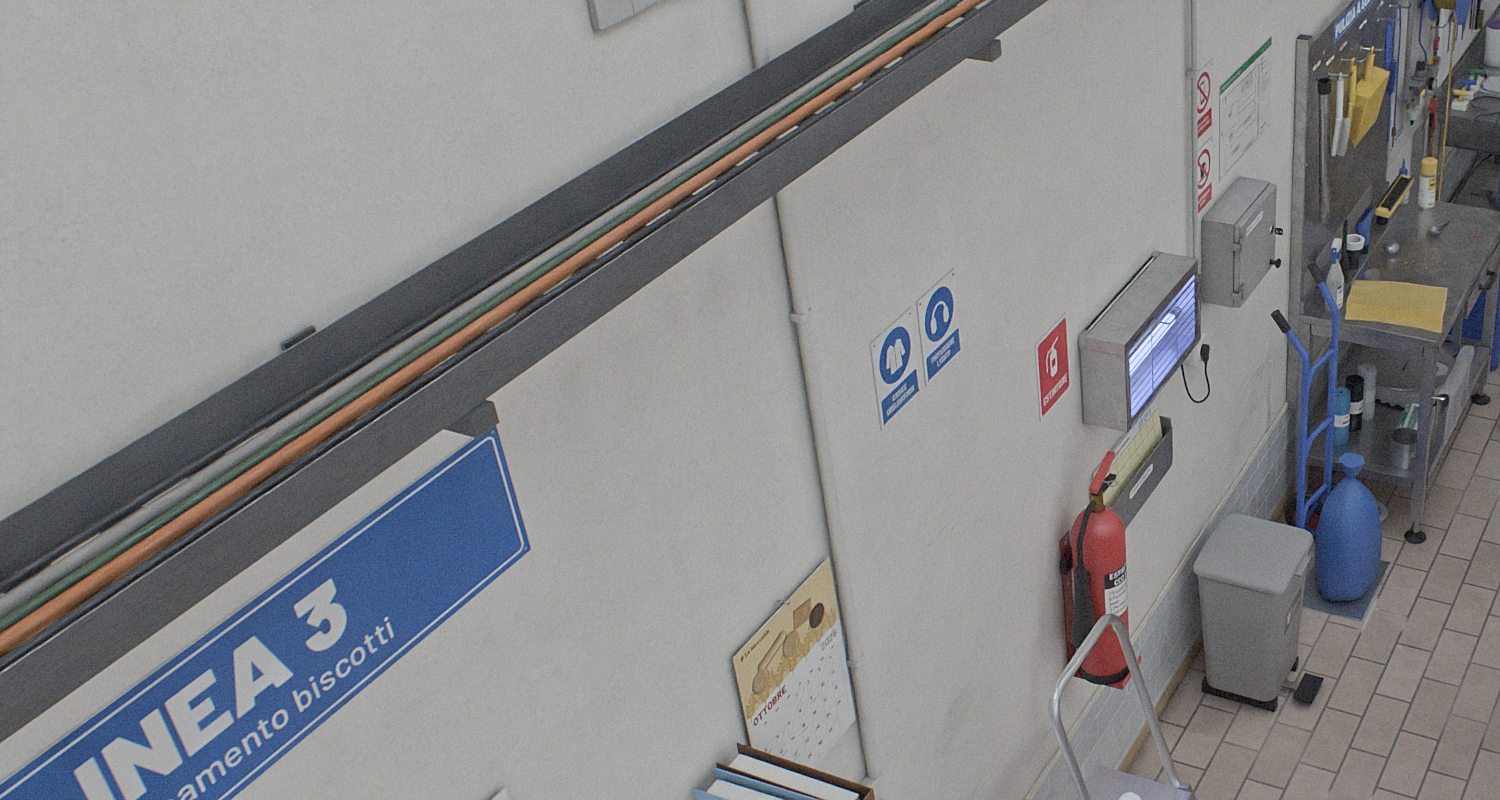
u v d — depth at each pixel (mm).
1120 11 3858
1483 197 7828
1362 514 5505
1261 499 5807
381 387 1826
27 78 1550
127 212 1669
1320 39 5235
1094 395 4079
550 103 2193
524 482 2291
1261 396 5574
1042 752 4337
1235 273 4711
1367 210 5970
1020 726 4159
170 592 1516
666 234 2078
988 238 3459
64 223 1611
